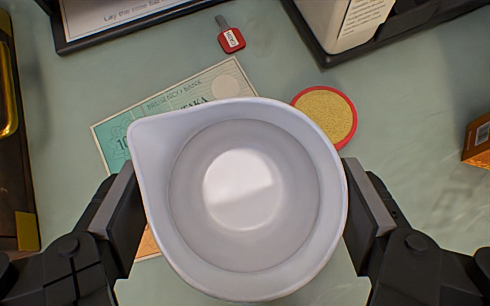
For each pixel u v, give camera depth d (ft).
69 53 1.066
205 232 0.540
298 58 0.997
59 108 0.998
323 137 0.335
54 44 1.041
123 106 0.984
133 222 0.328
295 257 0.345
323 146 0.340
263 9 1.070
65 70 1.044
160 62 1.028
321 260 0.325
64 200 0.898
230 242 0.555
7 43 1.057
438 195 0.831
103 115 0.979
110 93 1.003
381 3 0.741
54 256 0.242
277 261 0.426
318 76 0.971
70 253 0.241
